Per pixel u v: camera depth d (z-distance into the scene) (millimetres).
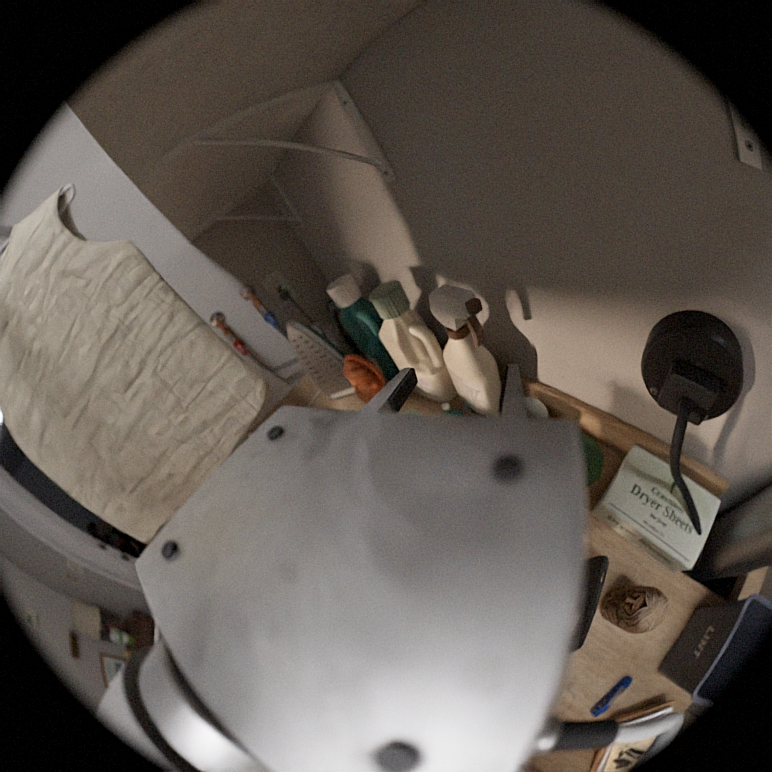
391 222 366
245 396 366
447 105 146
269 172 432
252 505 55
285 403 845
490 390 385
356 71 141
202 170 210
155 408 279
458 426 61
